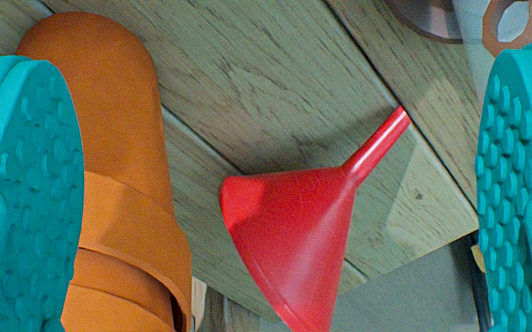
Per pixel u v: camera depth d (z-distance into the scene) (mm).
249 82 379
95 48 315
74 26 321
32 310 80
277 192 393
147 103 326
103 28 327
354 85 387
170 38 349
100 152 278
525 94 70
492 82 82
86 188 256
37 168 82
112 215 258
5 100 76
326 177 400
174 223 290
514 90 75
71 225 93
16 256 75
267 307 612
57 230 87
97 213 254
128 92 314
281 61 368
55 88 87
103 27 327
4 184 73
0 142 72
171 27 343
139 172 290
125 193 266
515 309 74
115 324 238
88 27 323
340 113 406
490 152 84
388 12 345
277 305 367
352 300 1014
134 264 259
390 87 392
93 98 294
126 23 338
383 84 393
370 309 1063
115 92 306
